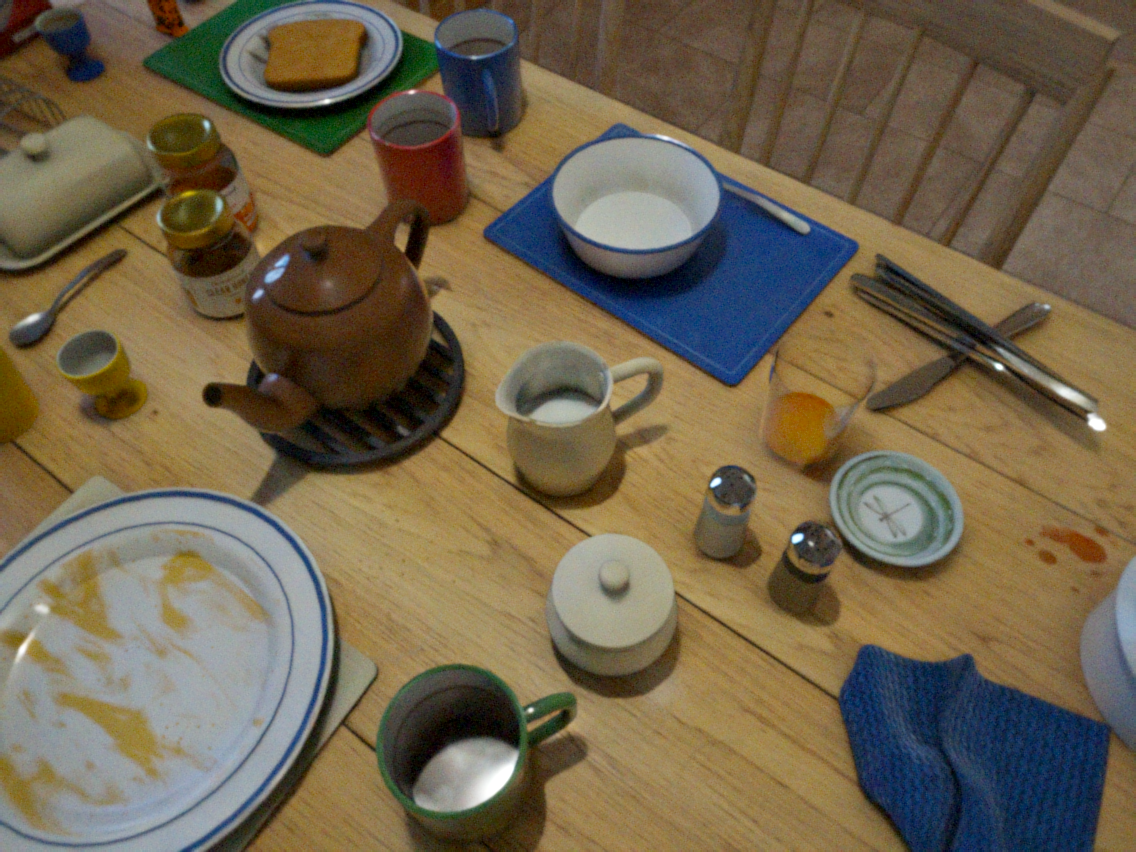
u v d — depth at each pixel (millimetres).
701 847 536
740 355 743
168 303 791
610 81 1157
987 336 707
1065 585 629
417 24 1035
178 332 772
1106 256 1855
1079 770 556
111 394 709
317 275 607
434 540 655
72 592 621
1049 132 891
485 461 693
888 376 736
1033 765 558
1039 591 627
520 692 590
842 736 572
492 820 496
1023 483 677
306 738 547
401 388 687
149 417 721
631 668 559
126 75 985
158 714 574
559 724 541
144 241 838
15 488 684
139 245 833
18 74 988
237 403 581
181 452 701
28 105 911
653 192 836
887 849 534
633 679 594
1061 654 601
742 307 773
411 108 820
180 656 596
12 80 886
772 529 657
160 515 639
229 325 776
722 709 582
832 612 620
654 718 580
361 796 555
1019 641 606
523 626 616
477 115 891
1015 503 667
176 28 1016
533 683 594
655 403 723
